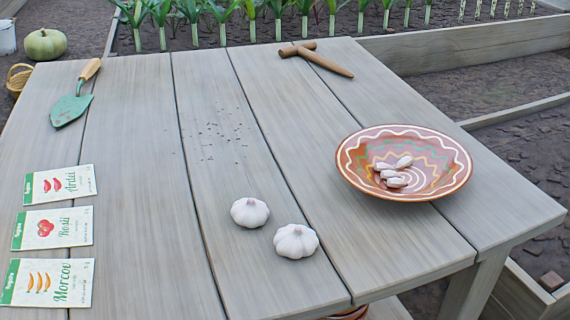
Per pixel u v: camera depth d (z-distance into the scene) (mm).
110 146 609
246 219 487
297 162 652
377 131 688
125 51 1948
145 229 455
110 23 2928
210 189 558
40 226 403
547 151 1452
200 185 563
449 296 680
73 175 517
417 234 517
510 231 526
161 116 724
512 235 518
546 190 1234
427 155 666
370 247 488
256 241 474
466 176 581
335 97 877
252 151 665
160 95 797
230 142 681
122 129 662
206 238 464
